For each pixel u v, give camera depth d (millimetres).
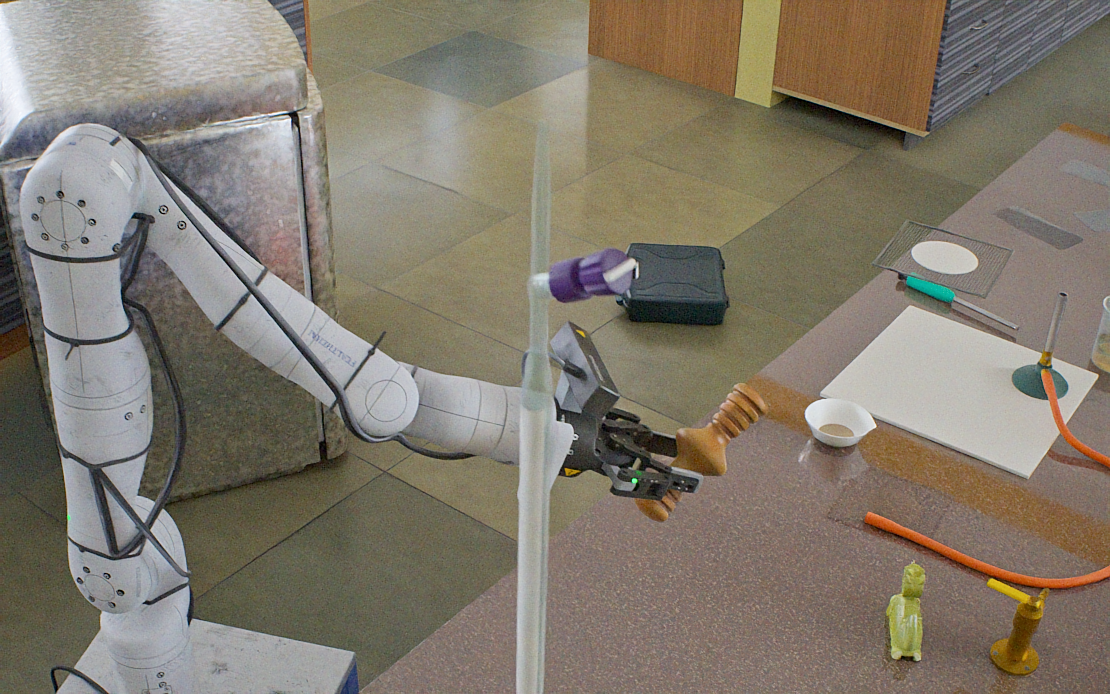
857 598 1507
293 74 2576
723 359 3554
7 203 2473
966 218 2265
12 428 3275
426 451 1302
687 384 3458
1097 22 5946
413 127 4728
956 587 1522
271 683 1642
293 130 2647
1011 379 1857
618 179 4409
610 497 1646
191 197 1195
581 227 4134
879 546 1578
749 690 1394
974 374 1865
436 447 3231
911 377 1855
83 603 2784
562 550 1568
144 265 2662
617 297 3721
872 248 4065
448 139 4647
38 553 2907
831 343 1933
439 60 5258
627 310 3670
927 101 4509
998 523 1614
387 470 3158
